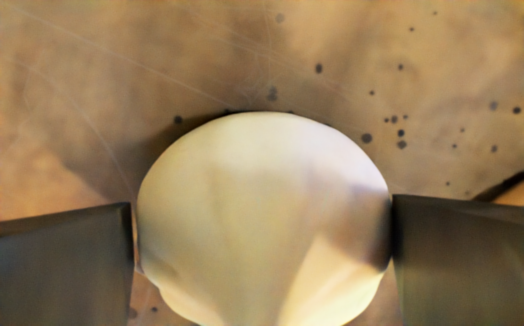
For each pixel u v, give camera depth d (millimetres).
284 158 166
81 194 189
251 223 164
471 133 178
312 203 166
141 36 173
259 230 164
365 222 169
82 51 175
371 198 171
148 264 177
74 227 145
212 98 178
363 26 170
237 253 164
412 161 182
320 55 173
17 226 137
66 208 191
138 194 179
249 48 173
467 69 173
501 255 125
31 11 172
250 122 171
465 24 169
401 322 200
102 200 190
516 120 177
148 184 175
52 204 191
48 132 183
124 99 179
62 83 178
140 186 188
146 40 173
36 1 171
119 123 182
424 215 154
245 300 162
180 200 169
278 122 171
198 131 174
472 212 137
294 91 176
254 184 165
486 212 136
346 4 168
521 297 120
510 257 123
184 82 177
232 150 167
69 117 182
